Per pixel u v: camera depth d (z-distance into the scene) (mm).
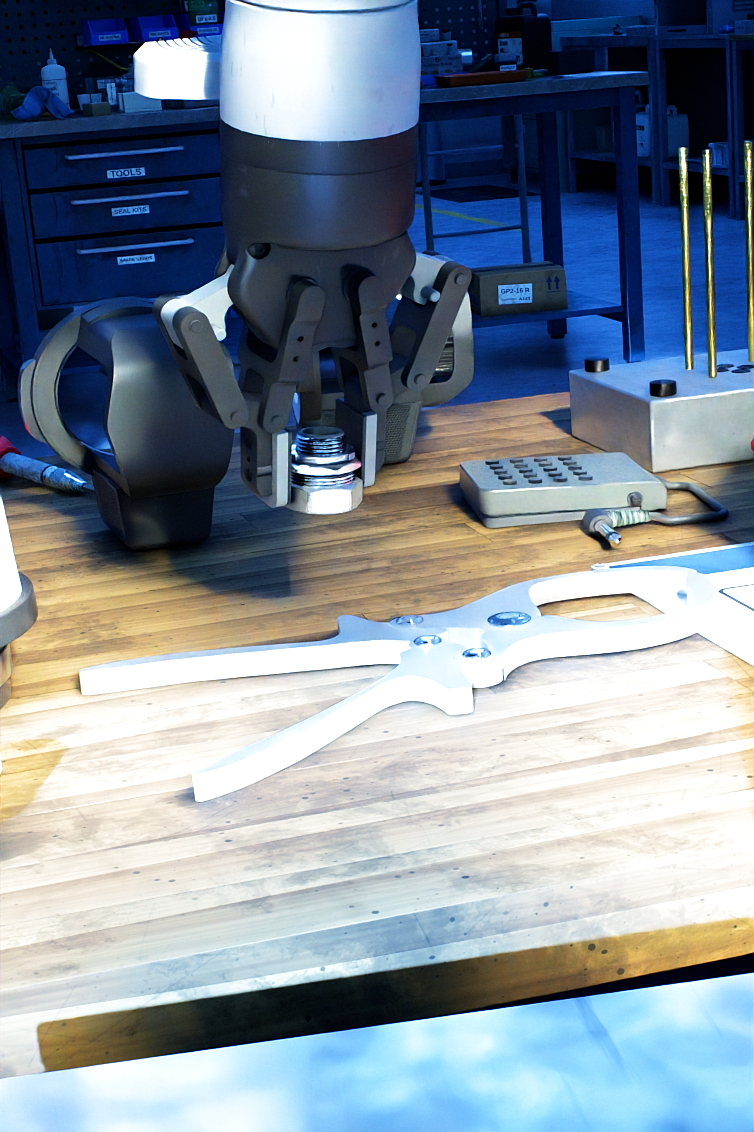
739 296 7140
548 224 6410
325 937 603
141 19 5932
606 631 827
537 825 666
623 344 5986
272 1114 438
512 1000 628
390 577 968
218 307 783
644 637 831
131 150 5338
